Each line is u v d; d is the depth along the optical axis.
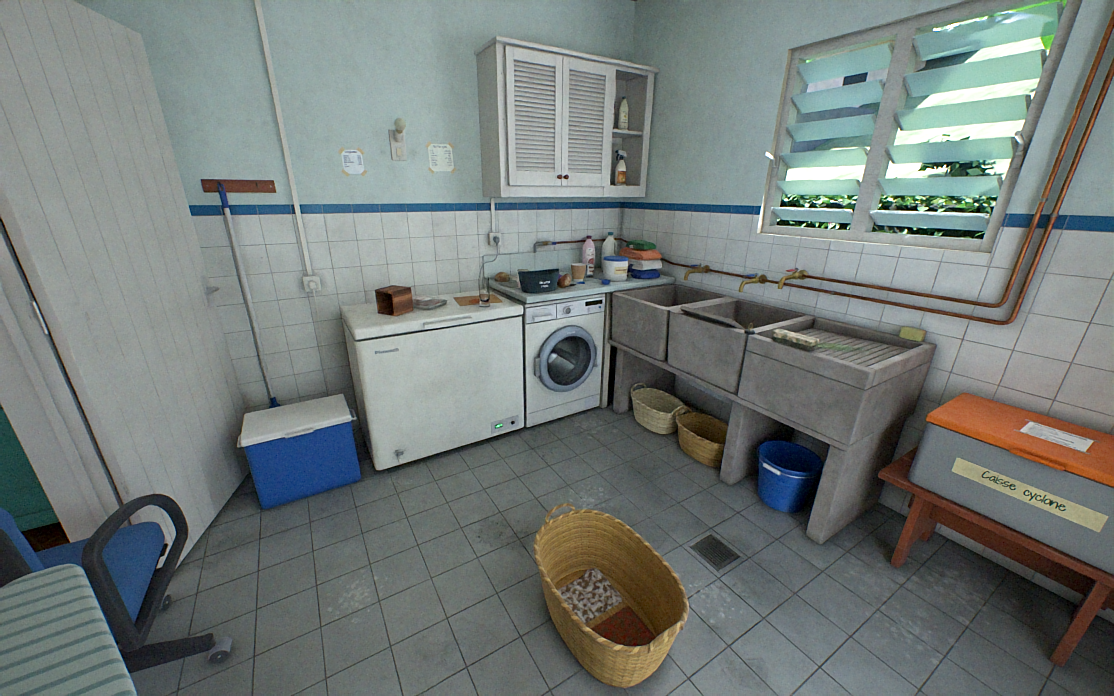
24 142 1.240
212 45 1.919
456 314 2.274
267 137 2.115
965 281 1.719
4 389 1.302
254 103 2.052
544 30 2.652
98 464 1.475
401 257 2.611
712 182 2.641
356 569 1.753
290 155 2.184
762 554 1.833
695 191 2.759
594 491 2.215
